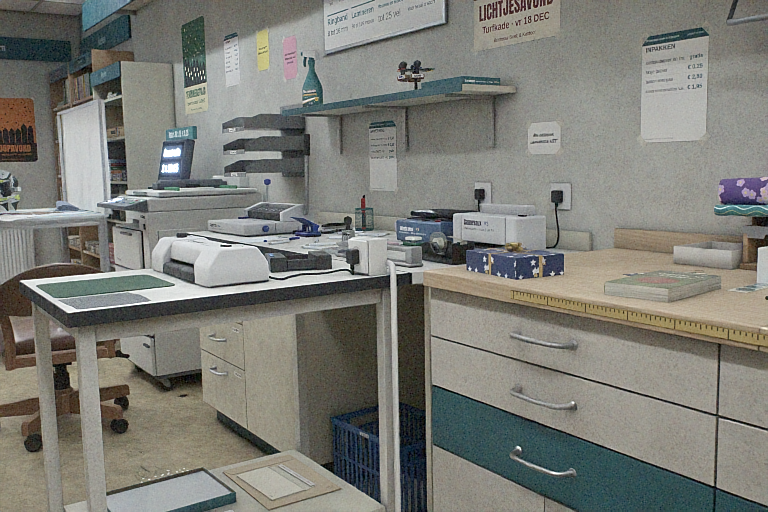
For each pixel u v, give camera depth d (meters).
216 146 4.910
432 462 2.157
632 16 2.233
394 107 3.143
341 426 2.728
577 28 2.405
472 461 1.887
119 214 5.851
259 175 4.417
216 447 3.253
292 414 2.817
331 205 3.766
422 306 3.000
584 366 1.550
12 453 3.235
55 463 2.098
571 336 1.572
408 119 3.181
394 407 2.041
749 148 1.974
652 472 1.434
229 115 4.698
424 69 2.898
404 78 2.860
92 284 1.941
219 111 4.821
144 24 5.884
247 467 2.382
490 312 1.773
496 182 2.773
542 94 2.551
